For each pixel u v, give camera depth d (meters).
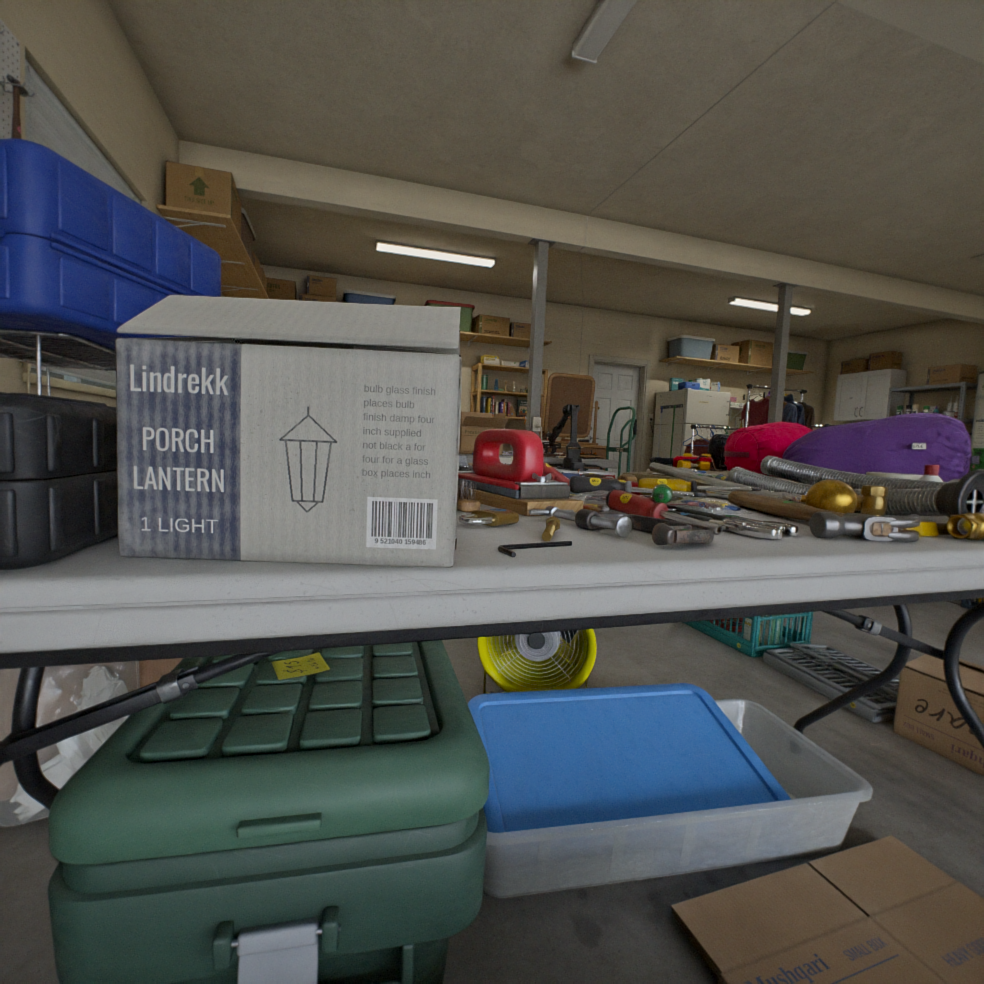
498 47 2.423
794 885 0.931
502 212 3.972
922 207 3.742
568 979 0.775
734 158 3.254
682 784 1.093
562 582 0.377
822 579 0.449
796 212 3.937
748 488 0.851
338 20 2.297
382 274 5.920
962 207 3.704
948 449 1.390
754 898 0.900
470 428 3.702
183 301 0.374
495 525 0.534
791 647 2.122
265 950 0.501
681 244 4.458
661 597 0.400
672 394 6.963
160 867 0.496
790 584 0.438
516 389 6.753
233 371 0.334
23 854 0.950
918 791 1.250
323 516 0.345
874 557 0.471
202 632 0.306
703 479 0.992
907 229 4.116
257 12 2.265
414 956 0.591
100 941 0.481
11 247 0.462
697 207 3.943
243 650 0.330
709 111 2.812
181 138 3.287
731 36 2.286
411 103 2.863
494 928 0.854
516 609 0.365
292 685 0.736
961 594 0.532
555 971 0.786
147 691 0.631
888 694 1.705
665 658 2.014
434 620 0.348
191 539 0.342
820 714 1.311
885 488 0.677
